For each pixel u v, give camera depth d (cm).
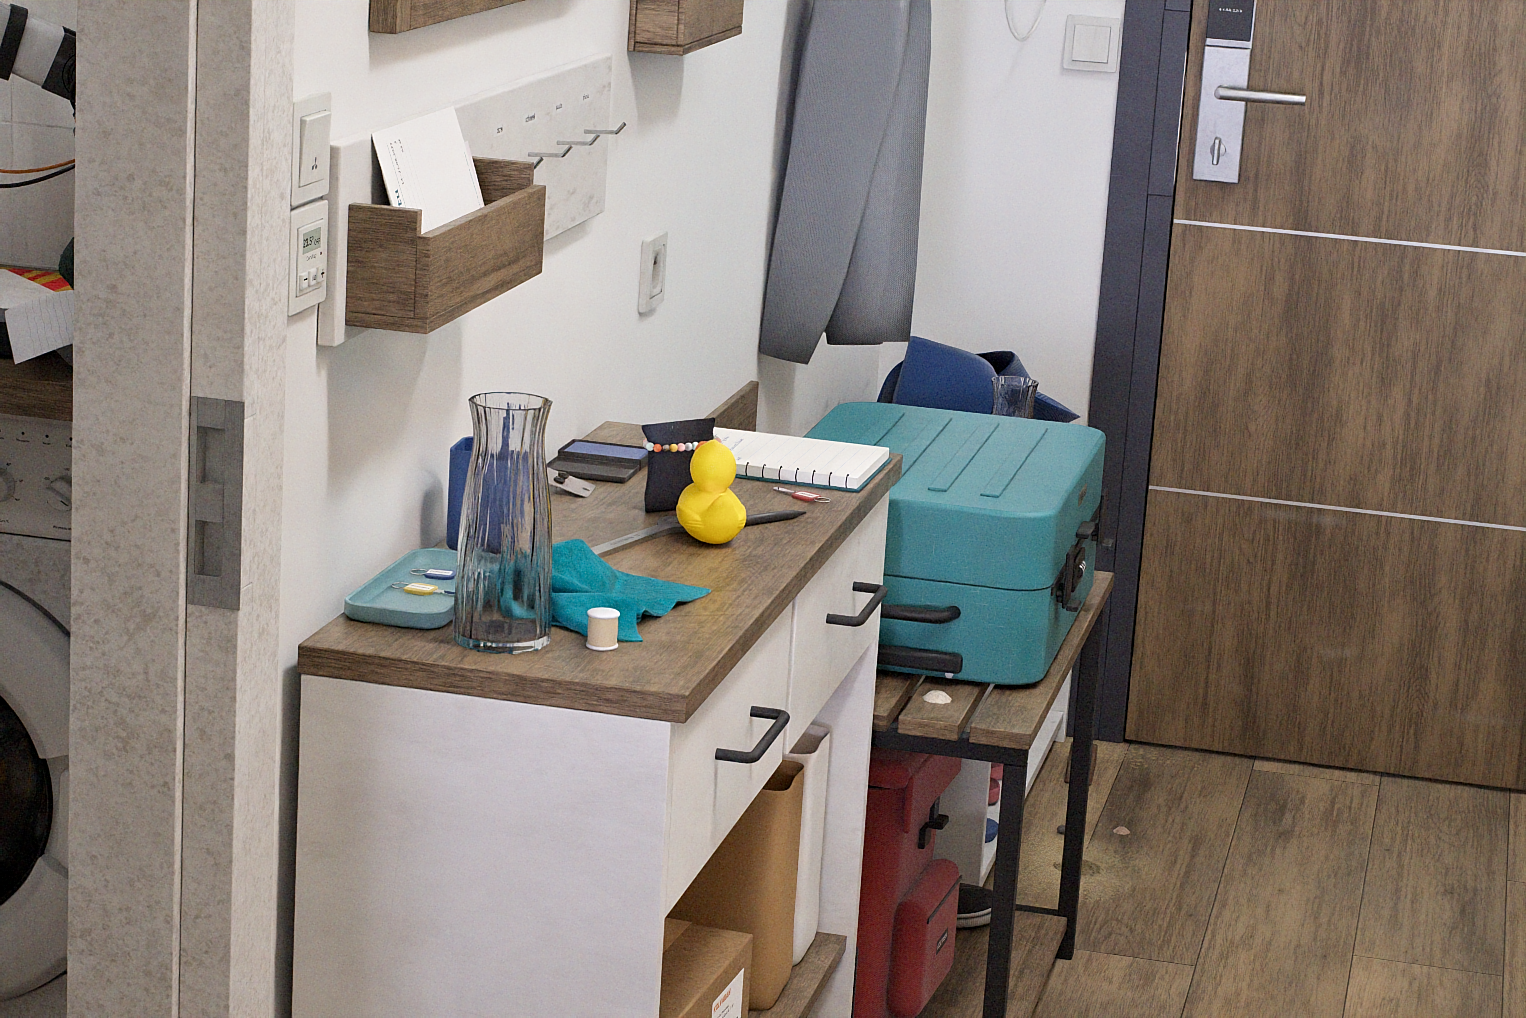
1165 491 509.8
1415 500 501.2
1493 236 489.5
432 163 279.0
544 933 265.8
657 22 346.4
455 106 288.2
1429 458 499.2
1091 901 451.0
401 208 263.2
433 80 286.4
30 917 337.7
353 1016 271.5
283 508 262.1
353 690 264.8
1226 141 493.0
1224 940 439.8
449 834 265.8
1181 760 514.2
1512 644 502.8
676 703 258.7
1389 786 508.0
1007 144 504.1
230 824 256.6
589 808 262.4
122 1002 261.0
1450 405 496.7
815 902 351.6
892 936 379.4
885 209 427.9
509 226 283.5
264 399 252.4
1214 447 506.4
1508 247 489.4
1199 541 510.3
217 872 257.8
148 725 254.9
